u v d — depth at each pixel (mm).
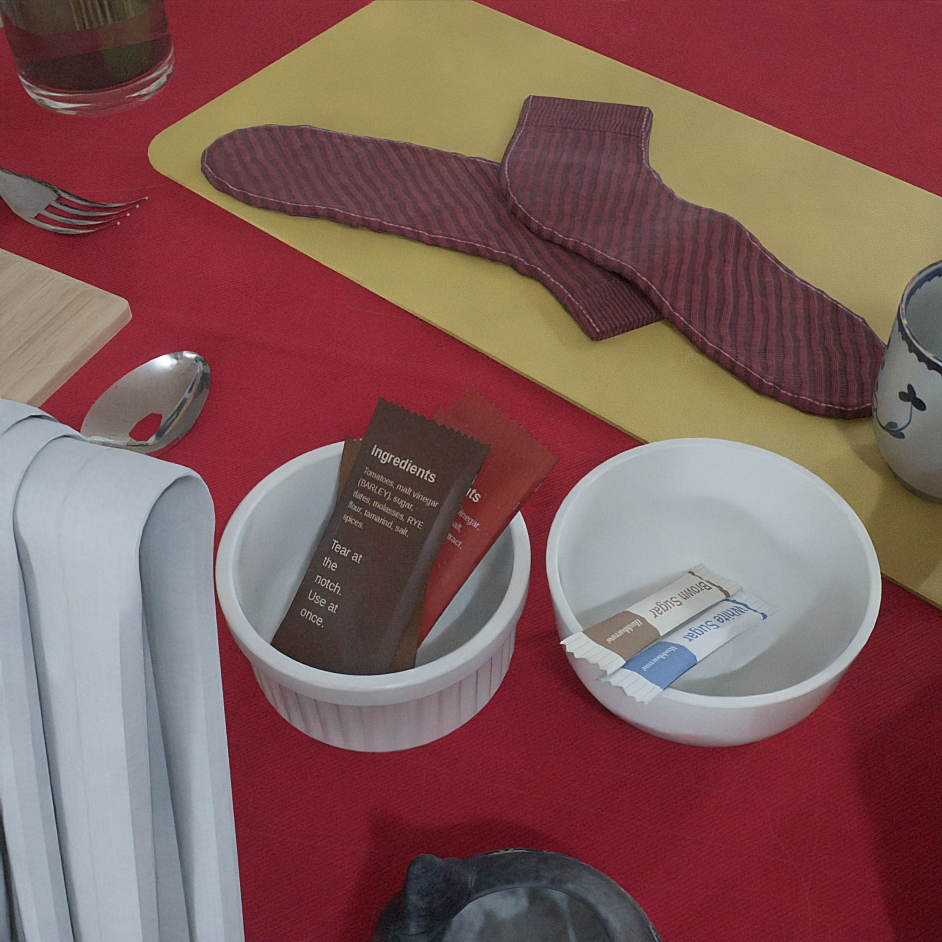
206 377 495
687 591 403
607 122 601
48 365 497
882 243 553
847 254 549
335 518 408
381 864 376
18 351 498
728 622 392
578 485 399
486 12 675
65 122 616
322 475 421
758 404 492
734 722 357
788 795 390
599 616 417
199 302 534
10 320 509
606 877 324
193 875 226
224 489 468
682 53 655
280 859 377
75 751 199
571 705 410
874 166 593
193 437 485
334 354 514
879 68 645
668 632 418
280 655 367
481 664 374
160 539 187
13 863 214
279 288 539
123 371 508
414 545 394
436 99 624
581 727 405
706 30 669
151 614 196
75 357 504
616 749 400
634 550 428
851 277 539
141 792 198
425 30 664
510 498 396
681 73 643
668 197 563
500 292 533
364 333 522
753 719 357
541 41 657
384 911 324
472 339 515
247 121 612
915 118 618
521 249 543
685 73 643
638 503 422
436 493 395
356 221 555
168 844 230
